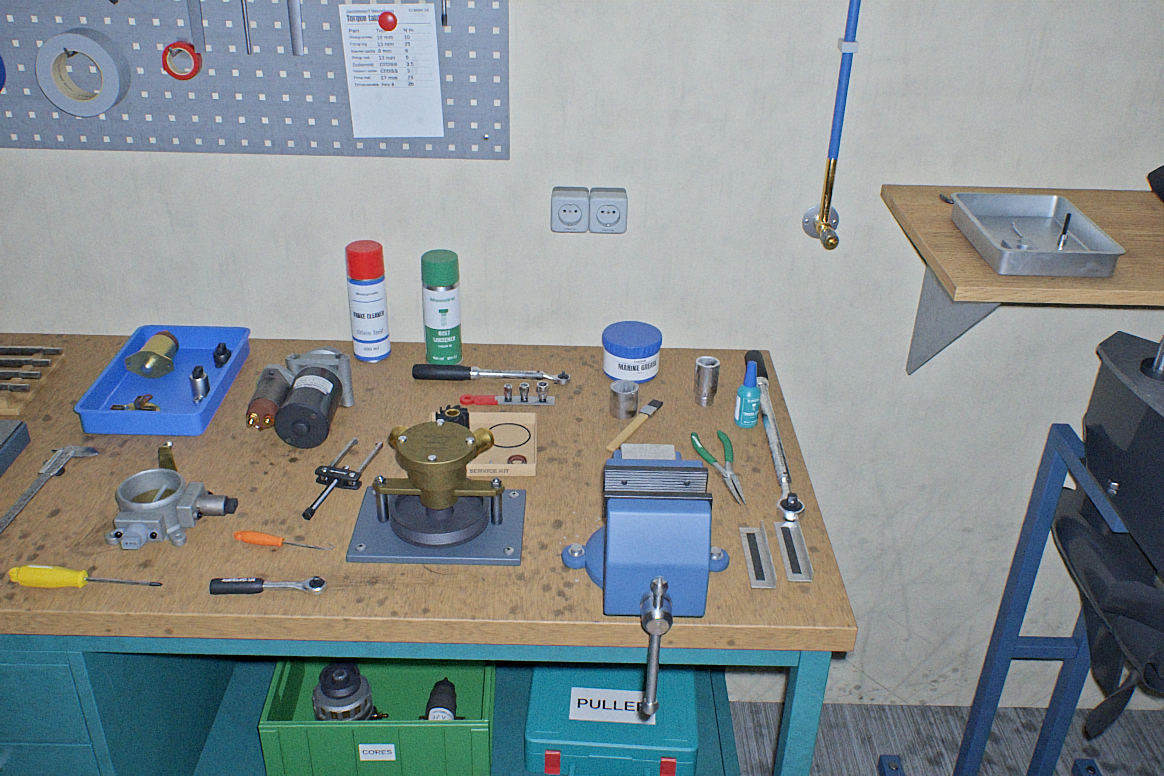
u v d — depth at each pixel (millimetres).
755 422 1730
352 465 1613
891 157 1798
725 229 1863
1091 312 1938
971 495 2137
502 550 1426
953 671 2370
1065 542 1804
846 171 1811
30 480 1560
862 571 2233
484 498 1474
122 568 1394
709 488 1582
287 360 1718
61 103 1684
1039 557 1872
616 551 1220
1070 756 2305
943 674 2375
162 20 1679
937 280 1830
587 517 1513
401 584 1380
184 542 1439
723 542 1471
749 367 1689
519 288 1920
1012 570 1925
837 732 2348
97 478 1568
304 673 2182
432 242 1877
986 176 1814
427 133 1764
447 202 1841
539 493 1561
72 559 1408
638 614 1258
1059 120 1766
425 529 1410
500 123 1773
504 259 1893
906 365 1988
